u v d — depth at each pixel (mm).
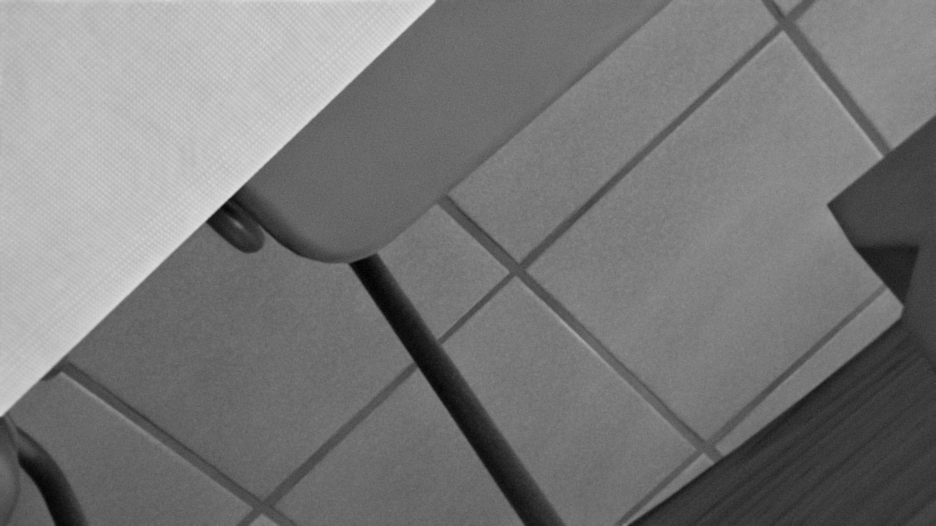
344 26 465
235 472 1468
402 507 1548
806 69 1461
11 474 857
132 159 464
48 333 481
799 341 1609
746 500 749
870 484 729
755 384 1617
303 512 1514
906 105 1516
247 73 463
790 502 740
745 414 1634
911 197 50
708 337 1570
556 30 827
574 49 835
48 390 1370
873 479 730
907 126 1527
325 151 817
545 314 1496
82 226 469
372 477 1520
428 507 1558
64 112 451
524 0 813
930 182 50
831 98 1485
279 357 1426
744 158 1485
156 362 1390
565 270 1481
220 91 463
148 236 477
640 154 1449
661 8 845
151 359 1387
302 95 471
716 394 1607
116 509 1447
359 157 825
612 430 1587
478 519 1584
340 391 1463
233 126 469
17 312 475
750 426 1642
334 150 819
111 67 449
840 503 730
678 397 1593
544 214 1444
